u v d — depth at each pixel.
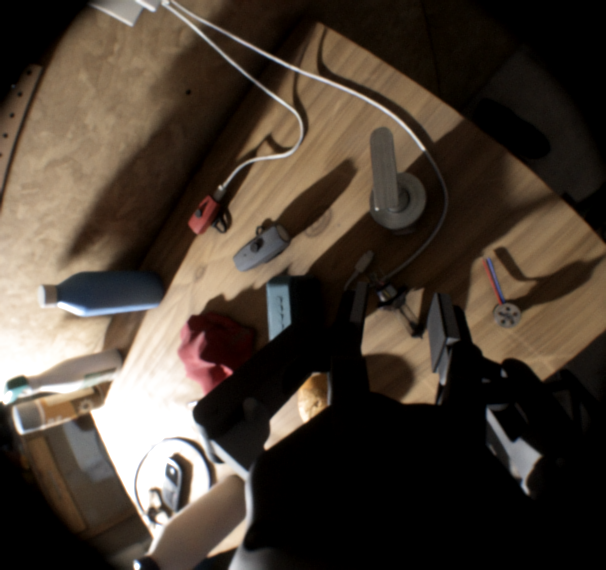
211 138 0.484
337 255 0.377
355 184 0.363
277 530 0.066
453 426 0.080
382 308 0.315
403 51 0.593
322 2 0.402
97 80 0.311
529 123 0.910
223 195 0.474
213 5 0.323
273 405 0.113
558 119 0.858
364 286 0.154
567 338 0.255
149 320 0.583
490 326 0.292
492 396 0.106
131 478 0.653
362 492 0.071
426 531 0.062
